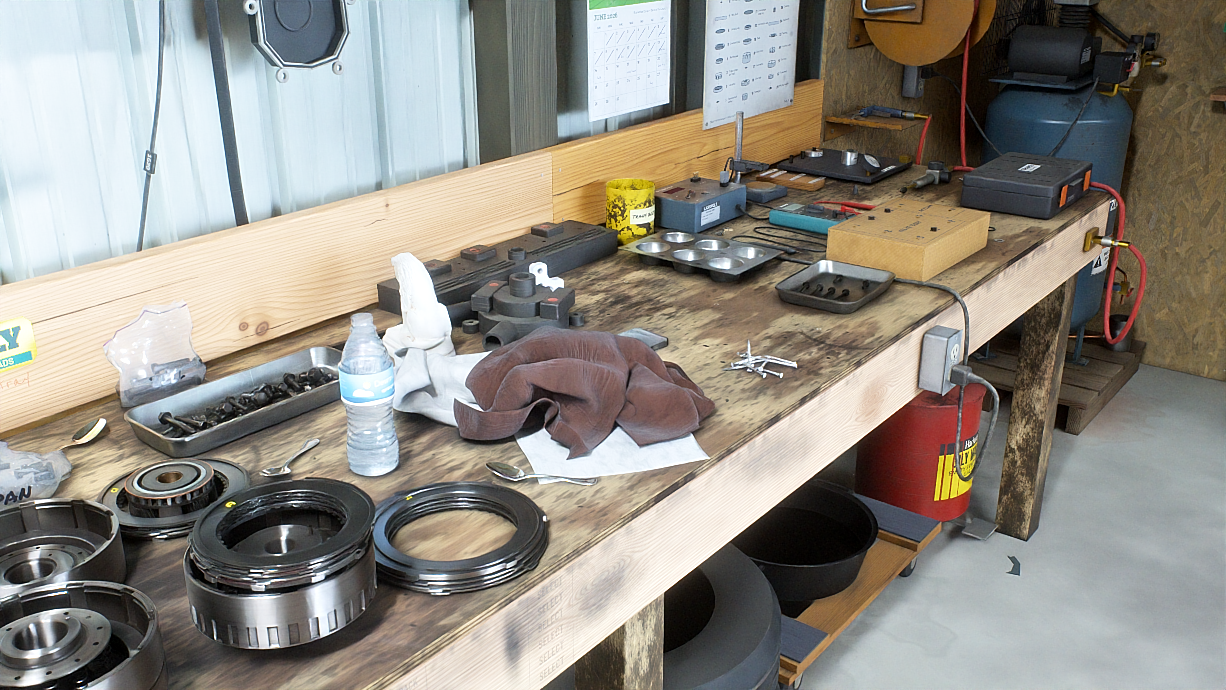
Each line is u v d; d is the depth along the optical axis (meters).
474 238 2.173
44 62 1.612
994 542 3.040
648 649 1.554
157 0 1.720
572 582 1.297
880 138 3.492
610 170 2.461
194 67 1.791
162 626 1.155
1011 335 4.117
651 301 2.045
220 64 1.675
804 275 2.126
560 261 2.179
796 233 2.441
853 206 2.630
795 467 1.701
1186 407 3.822
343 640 1.133
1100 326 4.214
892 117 3.214
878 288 2.033
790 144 3.059
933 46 3.071
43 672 0.943
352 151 2.073
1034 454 2.955
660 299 2.055
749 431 1.562
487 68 2.238
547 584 1.259
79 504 1.270
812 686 2.496
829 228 2.226
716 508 1.532
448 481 1.385
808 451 1.724
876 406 1.897
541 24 2.242
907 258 2.141
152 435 1.490
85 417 1.602
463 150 2.319
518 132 2.260
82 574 1.154
